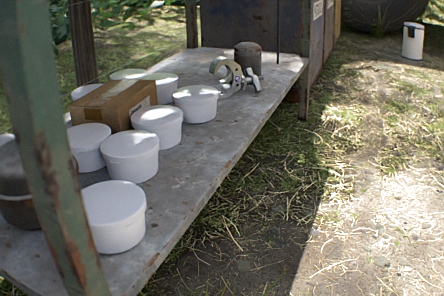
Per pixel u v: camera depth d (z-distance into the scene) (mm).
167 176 763
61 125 340
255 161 1380
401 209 1086
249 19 1758
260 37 1777
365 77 2257
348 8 3269
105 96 899
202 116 975
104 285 434
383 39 3340
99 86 1071
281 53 1625
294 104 1864
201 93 983
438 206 1080
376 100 1905
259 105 1089
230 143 884
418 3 3118
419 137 1515
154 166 751
